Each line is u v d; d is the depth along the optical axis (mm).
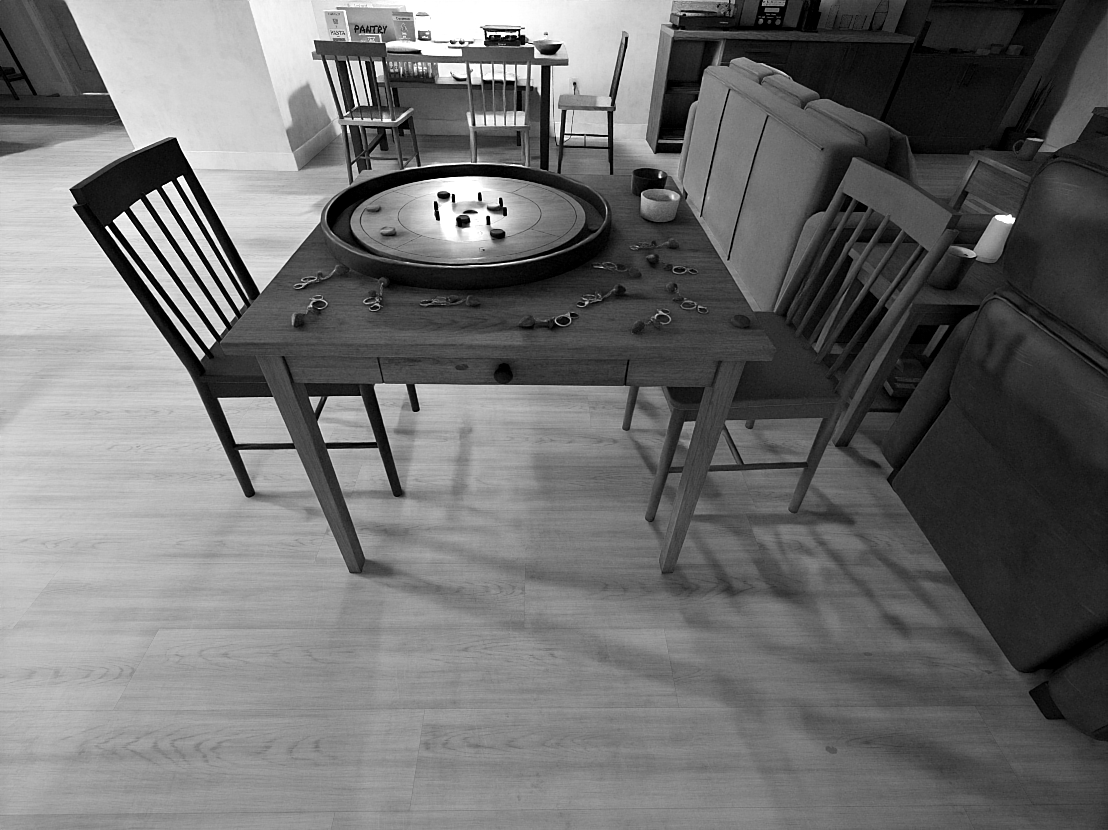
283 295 954
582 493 1574
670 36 3852
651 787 1018
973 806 1006
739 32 3770
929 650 1235
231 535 1433
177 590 1307
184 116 3579
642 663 1197
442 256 1032
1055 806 1009
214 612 1266
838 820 985
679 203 1363
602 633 1248
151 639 1213
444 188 1333
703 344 862
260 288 2480
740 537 1466
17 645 1196
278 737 1068
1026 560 1108
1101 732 991
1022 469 1109
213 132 3647
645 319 918
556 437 1755
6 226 2955
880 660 1215
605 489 1588
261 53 3344
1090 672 989
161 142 1193
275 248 2816
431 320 900
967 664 1212
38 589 1301
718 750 1068
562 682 1162
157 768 1023
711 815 987
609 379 938
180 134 3653
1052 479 1041
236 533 1439
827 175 1688
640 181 1362
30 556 1370
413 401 1803
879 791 1021
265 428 1756
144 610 1266
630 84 4433
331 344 841
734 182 2419
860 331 1184
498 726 1093
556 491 1577
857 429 1819
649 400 1914
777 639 1247
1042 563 1074
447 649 1211
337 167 3896
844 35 3788
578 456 1690
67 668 1161
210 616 1258
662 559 1363
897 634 1263
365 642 1219
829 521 1515
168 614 1260
